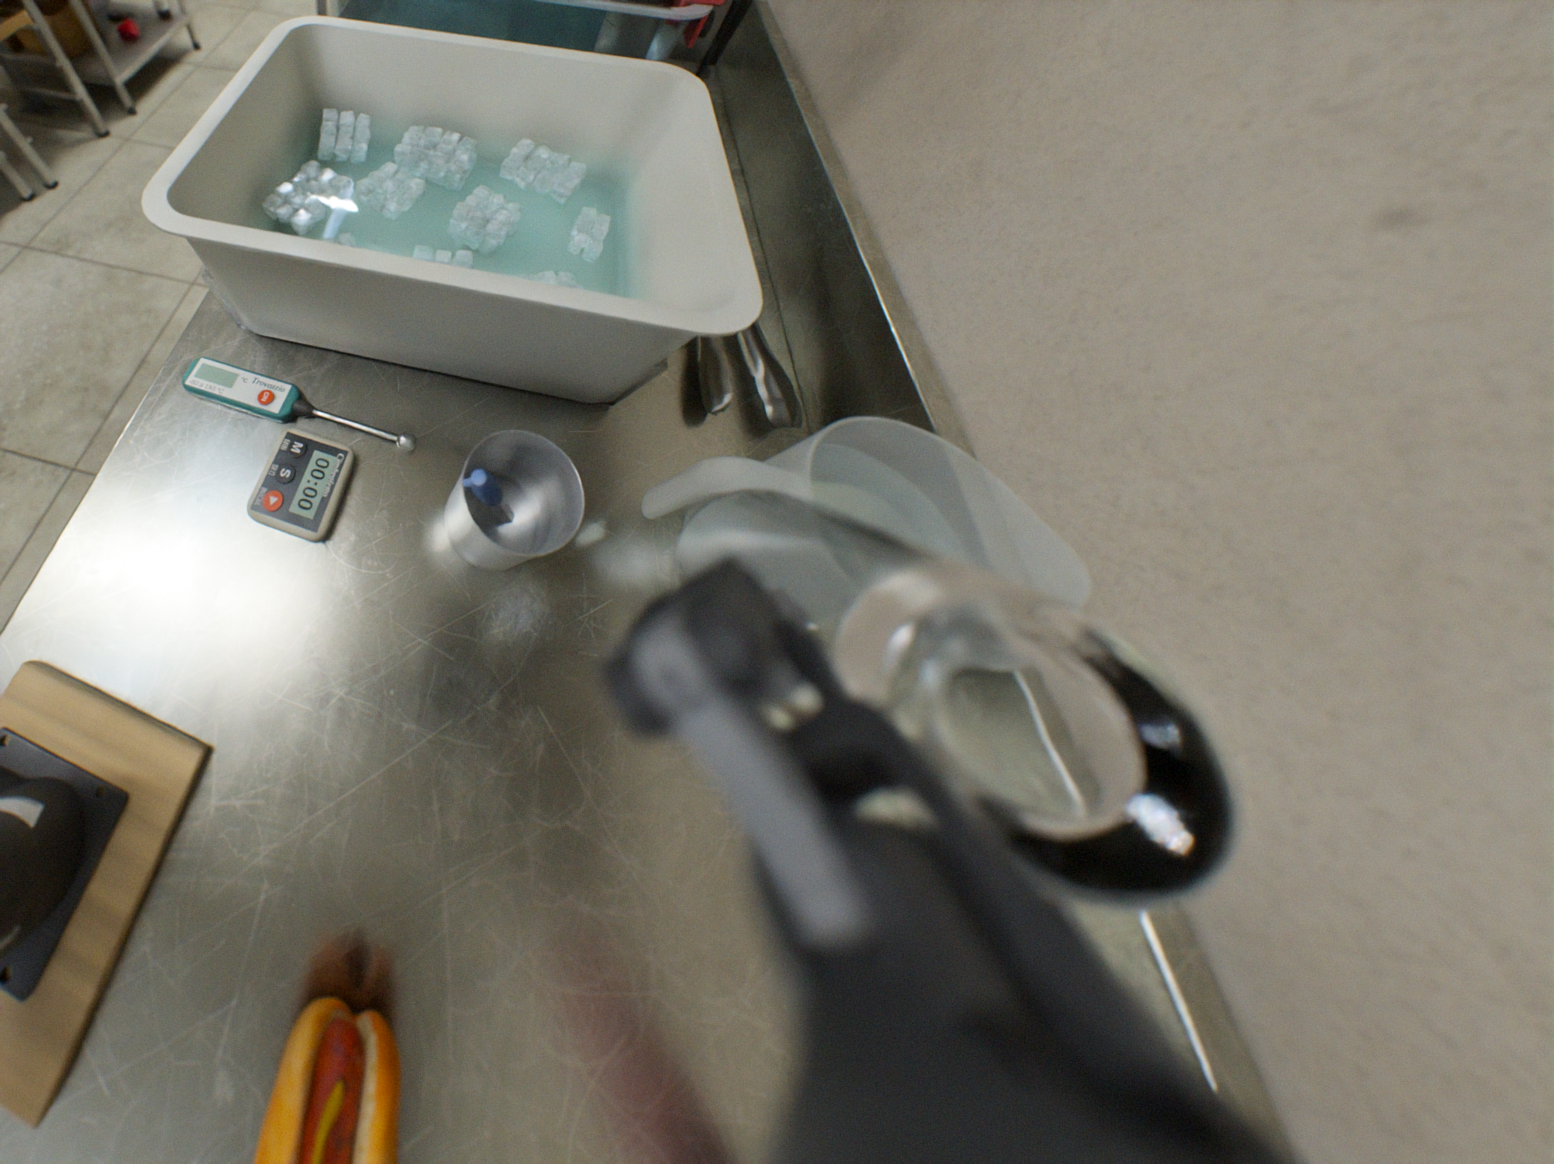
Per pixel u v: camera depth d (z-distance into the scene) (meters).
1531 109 0.169
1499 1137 0.143
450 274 0.289
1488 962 0.149
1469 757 0.157
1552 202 0.163
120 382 1.354
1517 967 0.145
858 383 0.382
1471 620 0.161
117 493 0.371
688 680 0.071
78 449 1.242
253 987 0.239
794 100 0.547
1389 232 0.191
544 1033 0.233
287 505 0.350
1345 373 0.194
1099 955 0.056
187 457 0.389
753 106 0.633
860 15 0.515
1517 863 0.148
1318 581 0.190
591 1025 0.235
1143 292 0.256
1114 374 0.260
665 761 0.292
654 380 0.442
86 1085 0.221
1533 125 0.169
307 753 0.289
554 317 0.313
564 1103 0.222
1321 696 0.184
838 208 0.444
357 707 0.302
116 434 1.267
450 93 0.495
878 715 0.084
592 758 0.291
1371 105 0.201
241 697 0.303
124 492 0.372
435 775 0.285
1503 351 0.165
